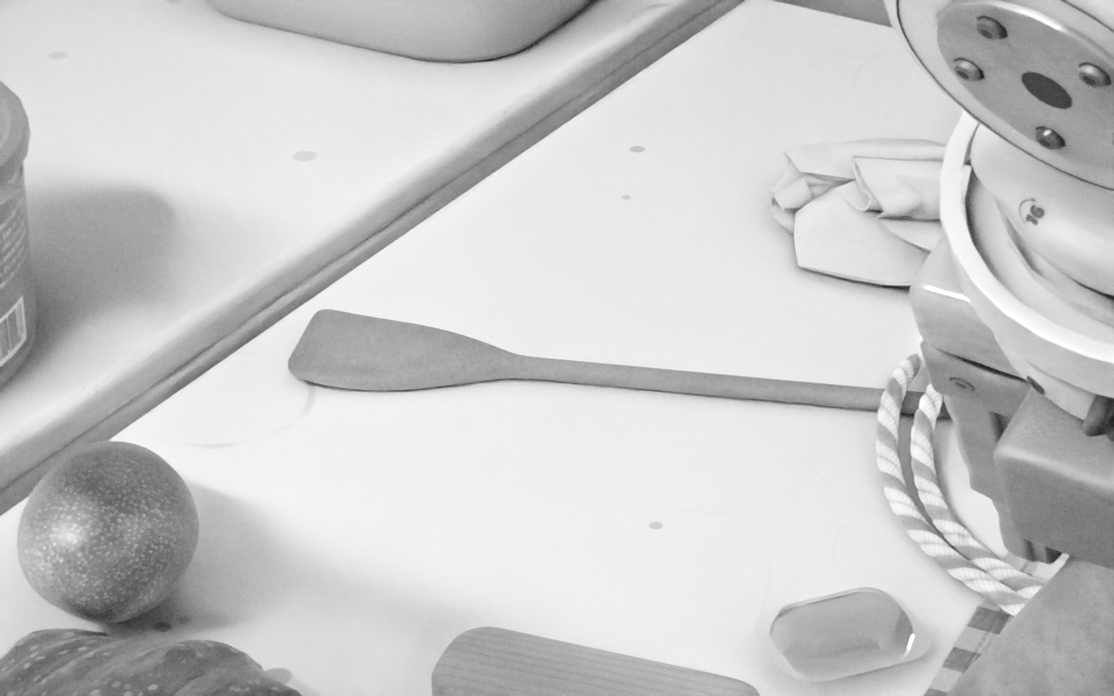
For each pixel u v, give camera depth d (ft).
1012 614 2.464
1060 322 1.050
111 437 2.911
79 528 2.363
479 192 3.288
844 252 3.102
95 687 2.146
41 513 2.391
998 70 0.886
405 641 2.458
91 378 2.865
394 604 2.511
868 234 3.122
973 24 0.865
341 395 2.855
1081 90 0.857
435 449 2.757
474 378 2.864
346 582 2.543
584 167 3.349
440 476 2.710
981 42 0.874
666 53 3.841
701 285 3.069
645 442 2.766
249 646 2.452
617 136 3.431
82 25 3.752
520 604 2.509
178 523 2.421
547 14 3.645
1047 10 0.826
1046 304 1.056
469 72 3.583
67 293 3.036
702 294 3.050
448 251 3.149
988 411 1.366
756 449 2.751
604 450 2.752
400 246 3.162
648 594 2.522
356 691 2.390
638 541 2.602
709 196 3.274
